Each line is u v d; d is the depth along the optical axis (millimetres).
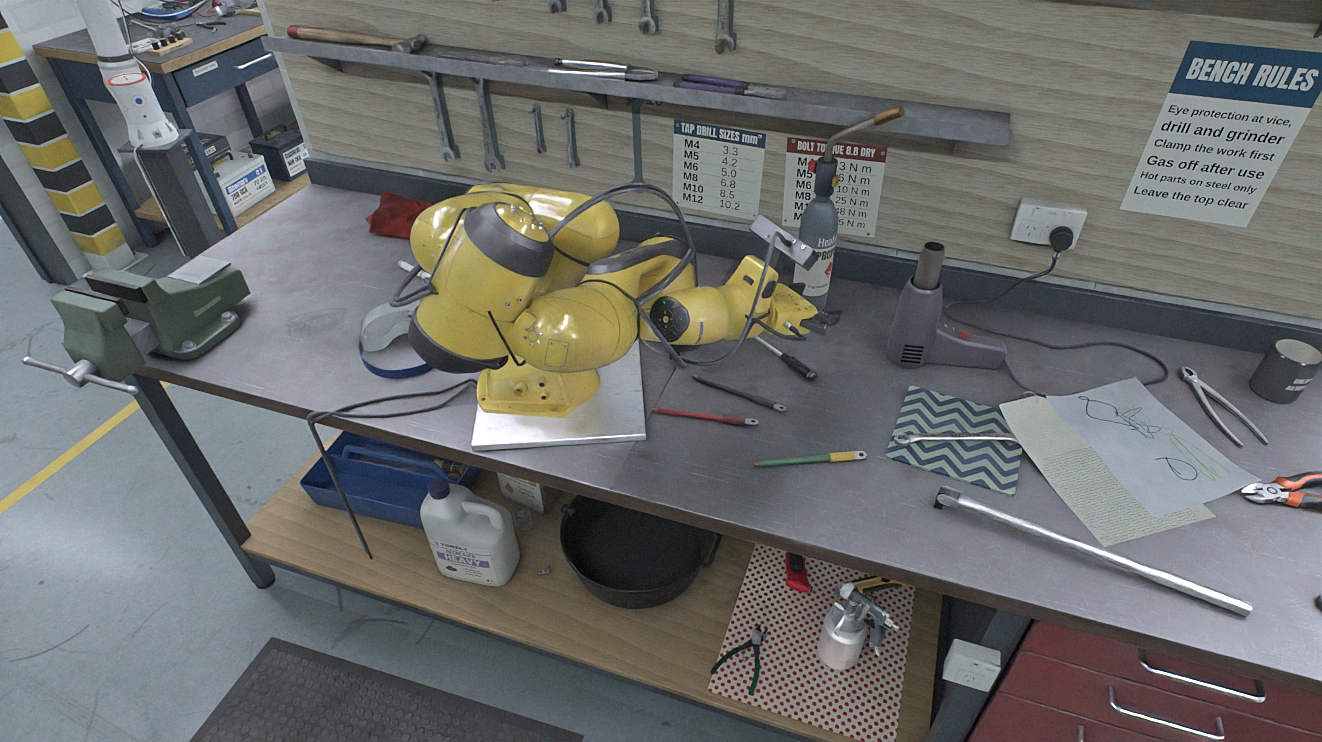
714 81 1465
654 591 1768
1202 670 1093
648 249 1112
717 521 1196
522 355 912
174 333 1460
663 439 1318
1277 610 1064
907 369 1463
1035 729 1319
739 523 1179
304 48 1629
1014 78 1333
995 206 1485
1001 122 1336
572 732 1827
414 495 2131
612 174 1724
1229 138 1283
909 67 1377
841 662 1712
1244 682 1081
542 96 1657
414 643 2006
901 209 1551
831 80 1437
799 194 1603
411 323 888
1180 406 1385
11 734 1823
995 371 1459
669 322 1104
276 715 1848
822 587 1907
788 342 1527
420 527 2039
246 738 1806
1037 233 1454
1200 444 1310
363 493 2136
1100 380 1440
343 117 1873
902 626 1825
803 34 1401
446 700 1880
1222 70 1226
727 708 1678
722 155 1605
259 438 2584
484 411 1346
